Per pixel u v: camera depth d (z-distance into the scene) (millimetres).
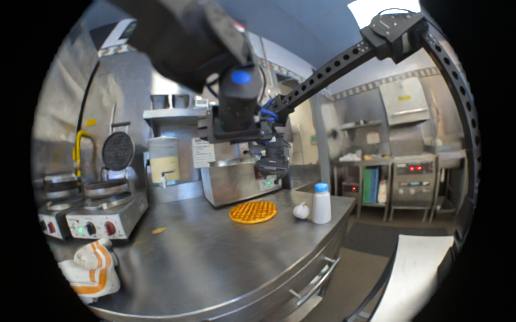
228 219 405
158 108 486
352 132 1958
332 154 1873
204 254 216
